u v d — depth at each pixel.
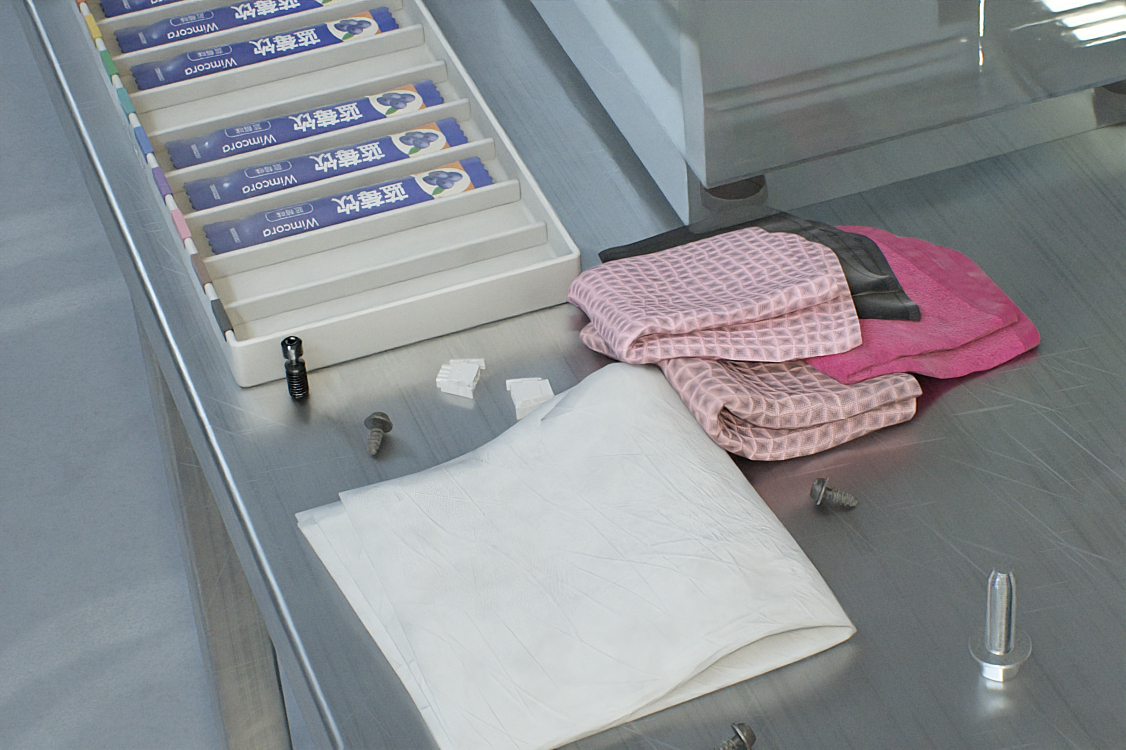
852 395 1.061
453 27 1.313
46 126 2.777
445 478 1.058
